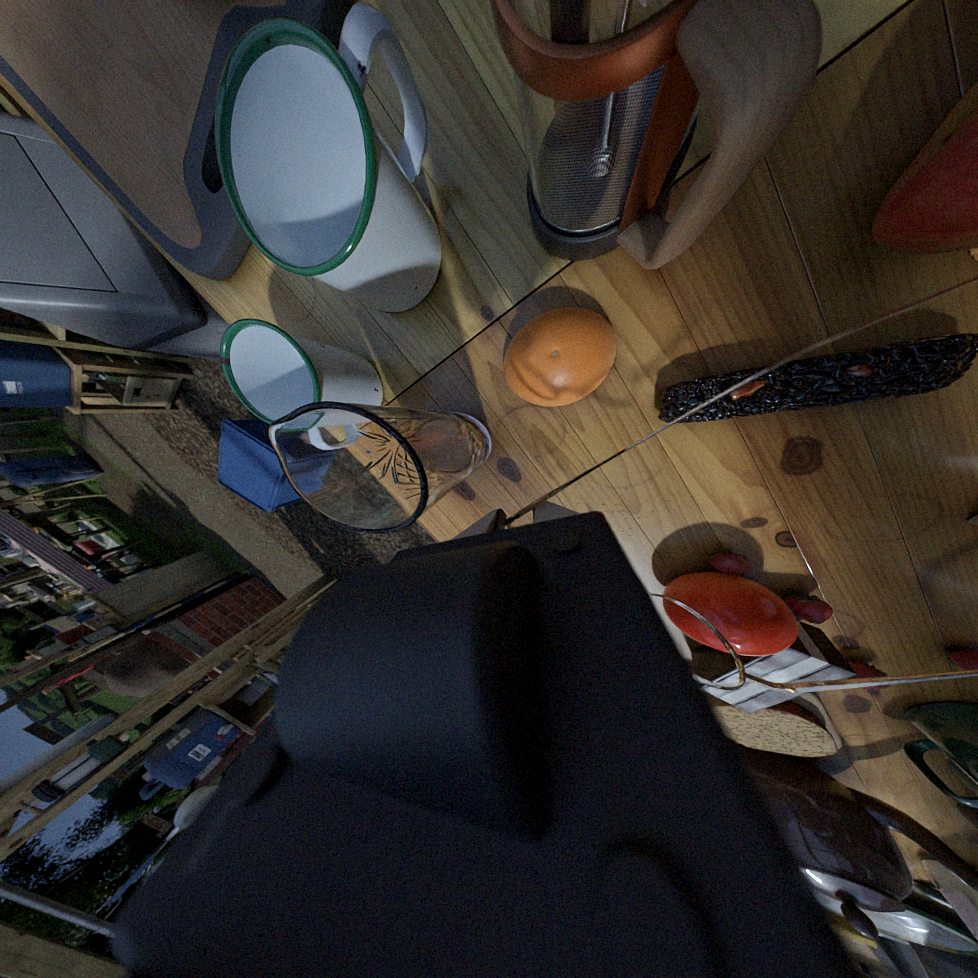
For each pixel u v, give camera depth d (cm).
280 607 187.1
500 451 24.0
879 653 22.5
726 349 15.8
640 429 19.4
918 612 19.9
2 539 273.9
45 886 993.1
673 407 16.6
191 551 311.3
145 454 221.5
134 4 15.0
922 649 21.2
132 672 204.1
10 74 19.1
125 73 16.8
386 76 14.4
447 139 14.9
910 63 10.0
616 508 23.3
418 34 13.4
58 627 388.9
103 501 319.1
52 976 80.6
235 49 10.2
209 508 236.0
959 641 20.0
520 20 6.7
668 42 6.5
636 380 18.0
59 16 16.4
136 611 226.4
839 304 13.5
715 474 19.4
